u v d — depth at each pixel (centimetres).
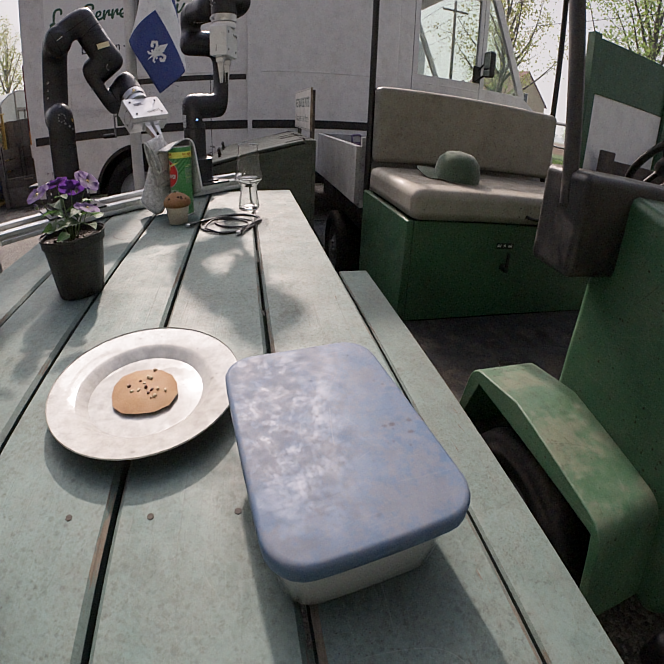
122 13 270.7
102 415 37.2
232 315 57.6
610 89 244.7
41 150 302.7
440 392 94.4
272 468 24.8
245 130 336.7
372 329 120.2
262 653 20.7
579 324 77.6
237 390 31.4
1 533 24.8
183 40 112.1
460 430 82.9
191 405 39.6
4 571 22.3
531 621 47.1
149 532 27.3
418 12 313.8
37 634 19.3
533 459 74.2
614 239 63.7
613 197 59.7
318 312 59.3
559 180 64.4
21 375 42.4
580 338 77.4
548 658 42.3
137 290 64.3
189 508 29.6
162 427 36.6
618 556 54.0
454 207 132.5
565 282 160.5
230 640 21.2
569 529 64.8
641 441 60.9
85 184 57.0
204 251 81.5
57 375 43.0
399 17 310.2
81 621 20.8
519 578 53.2
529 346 138.6
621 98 249.2
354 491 23.4
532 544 58.2
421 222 136.0
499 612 22.6
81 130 304.7
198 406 38.3
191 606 22.9
